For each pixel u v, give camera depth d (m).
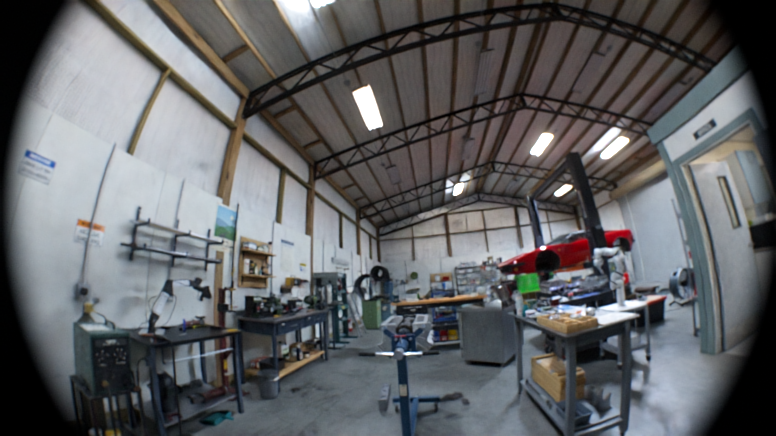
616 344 1.845
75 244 0.950
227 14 2.067
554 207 11.208
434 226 12.091
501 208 11.730
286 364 2.834
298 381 2.633
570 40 3.496
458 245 11.618
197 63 2.297
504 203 11.619
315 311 3.583
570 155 4.788
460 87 4.828
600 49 3.389
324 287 4.888
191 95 2.272
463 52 3.922
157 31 1.617
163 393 1.130
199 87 2.369
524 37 3.748
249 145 3.469
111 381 0.673
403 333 1.590
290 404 1.983
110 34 1.103
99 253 1.145
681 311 2.319
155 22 1.558
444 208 12.276
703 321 1.188
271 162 4.076
